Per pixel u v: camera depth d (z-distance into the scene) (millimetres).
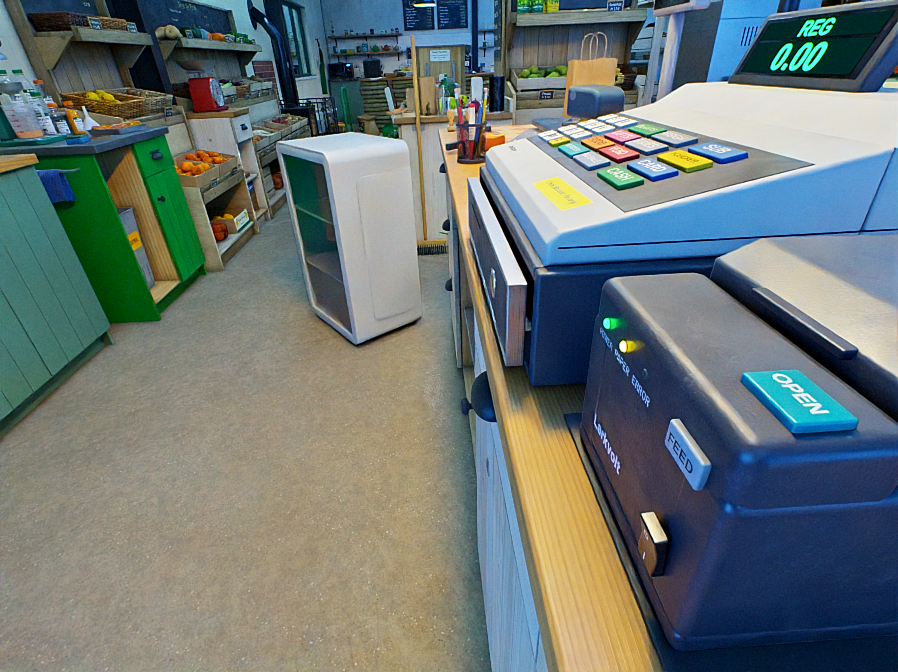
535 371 375
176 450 1658
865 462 150
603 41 3261
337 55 10218
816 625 201
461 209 859
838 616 198
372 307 2145
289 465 1573
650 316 225
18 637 1123
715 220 330
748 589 184
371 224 1971
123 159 2387
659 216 326
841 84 434
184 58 4058
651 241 335
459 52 4982
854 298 201
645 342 217
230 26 5070
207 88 3360
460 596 1166
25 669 1062
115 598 1197
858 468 151
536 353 366
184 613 1157
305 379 2002
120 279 2402
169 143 3135
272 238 3681
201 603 1177
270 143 4236
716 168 359
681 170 374
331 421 1759
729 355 193
